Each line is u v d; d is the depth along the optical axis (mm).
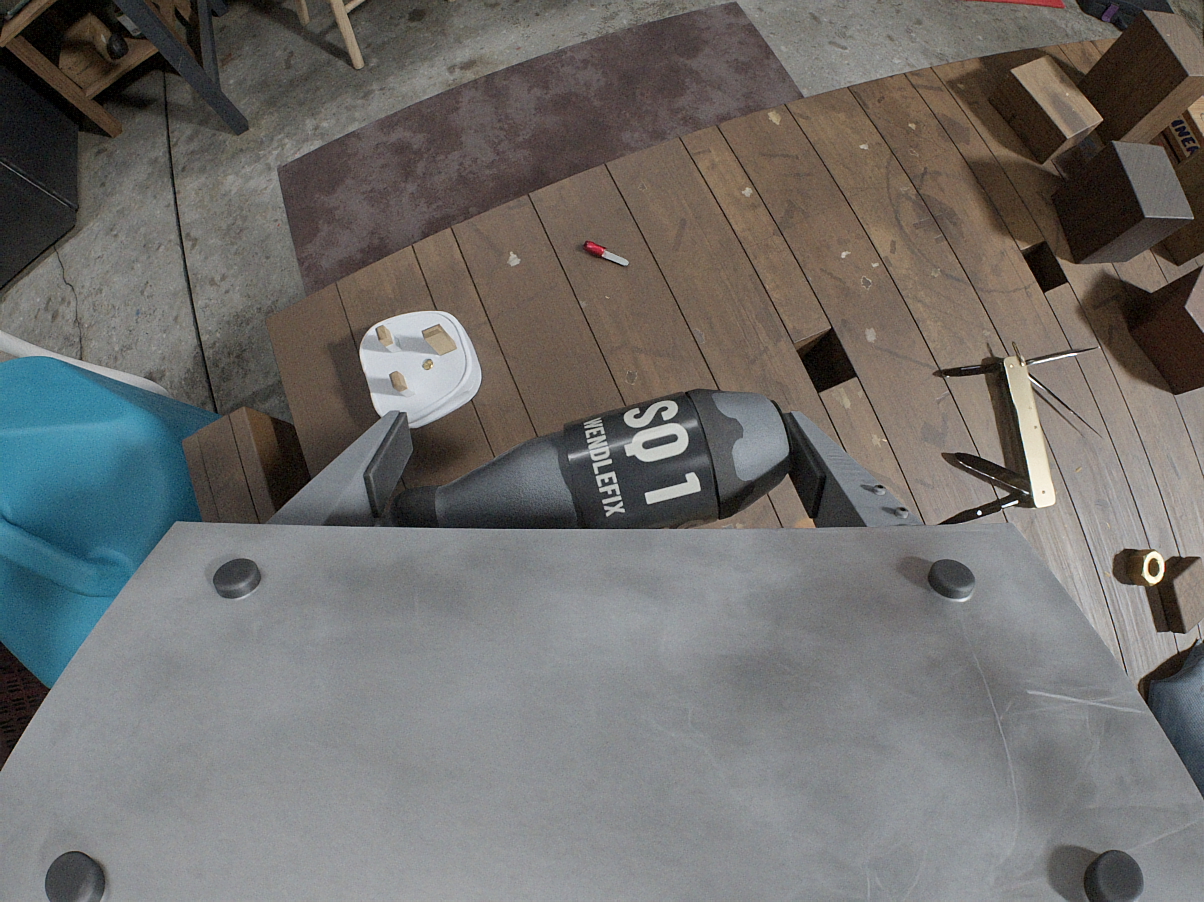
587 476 140
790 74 1257
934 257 282
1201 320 225
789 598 69
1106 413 268
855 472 133
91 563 596
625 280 287
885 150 291
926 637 63
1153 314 255
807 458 143
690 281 286
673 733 54
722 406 144
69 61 1066
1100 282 277
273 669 58
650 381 281
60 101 1237
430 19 1325
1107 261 275
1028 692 55
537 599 69
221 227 1277
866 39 1266
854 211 287
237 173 1294
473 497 148
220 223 1278
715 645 63
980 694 55
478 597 69
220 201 1287
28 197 1083
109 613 63
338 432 285
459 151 1262
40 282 1301
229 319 1243
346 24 1188
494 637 64
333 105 1303
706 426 141
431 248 294
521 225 293
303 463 334
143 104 1356
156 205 1301
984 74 296
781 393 277
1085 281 277
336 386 288
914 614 66
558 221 293
